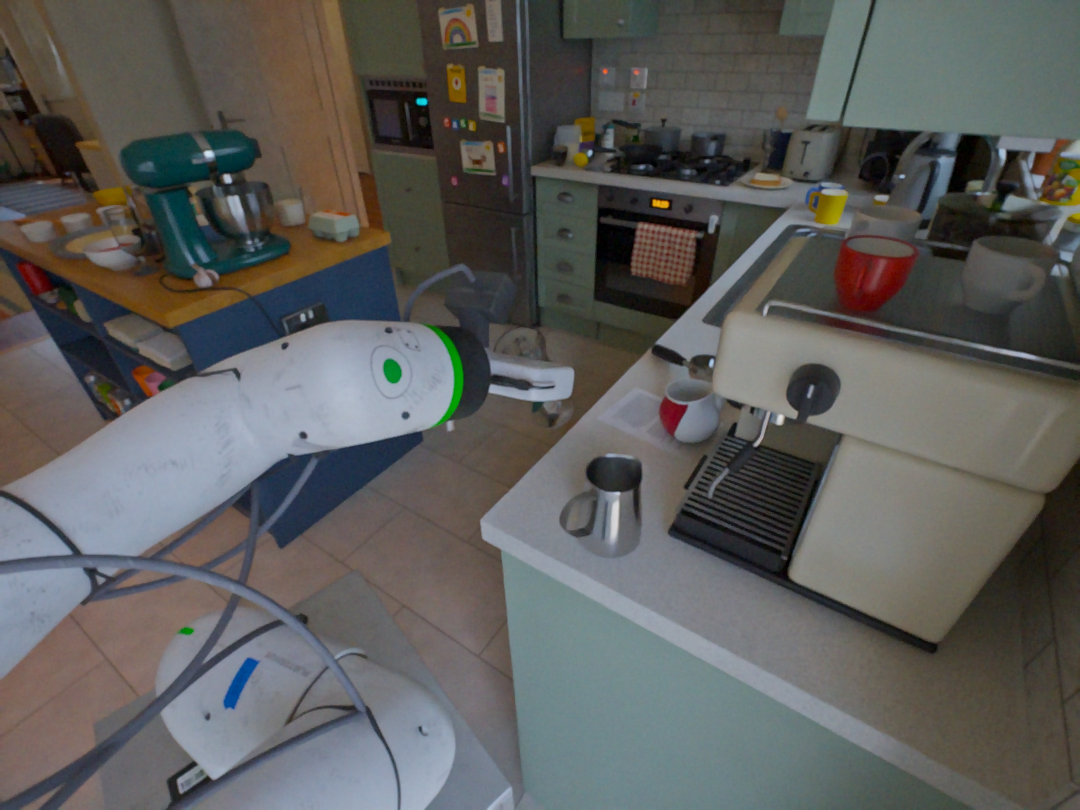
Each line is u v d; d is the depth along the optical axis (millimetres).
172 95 3303
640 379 1022
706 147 2450
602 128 2706
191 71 3346
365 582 870
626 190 2427
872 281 466
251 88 3473
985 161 2126
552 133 2690
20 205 5759
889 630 572
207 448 415
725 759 687
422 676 741
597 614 688
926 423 447
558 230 2738
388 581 1733
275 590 1715
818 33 1981
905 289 531
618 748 850
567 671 817
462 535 1884
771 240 1651
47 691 1465
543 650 828
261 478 498
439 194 3084
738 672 584
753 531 680
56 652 1557
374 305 1854
